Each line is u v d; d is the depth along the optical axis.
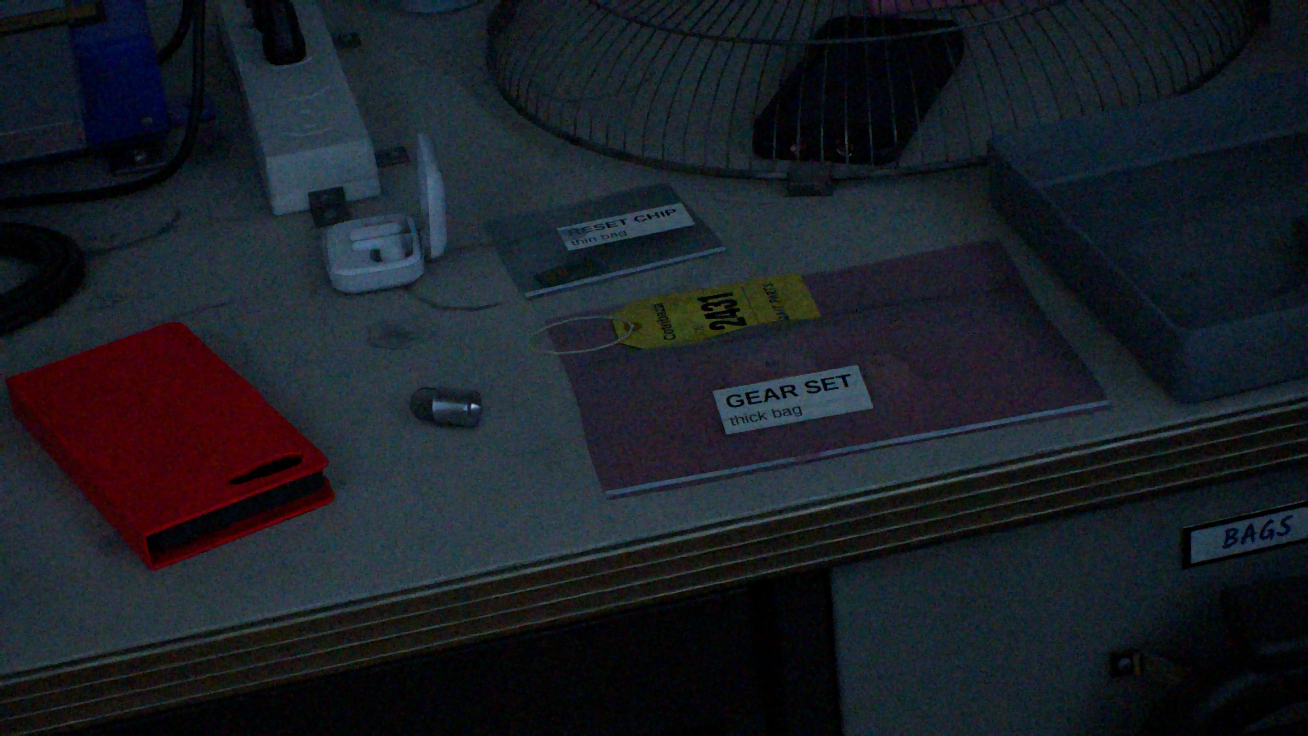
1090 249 1.192
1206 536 1.180
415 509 1.134
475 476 1.151
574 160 1.409
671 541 1.096
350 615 1.080
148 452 1.160
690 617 1.144
